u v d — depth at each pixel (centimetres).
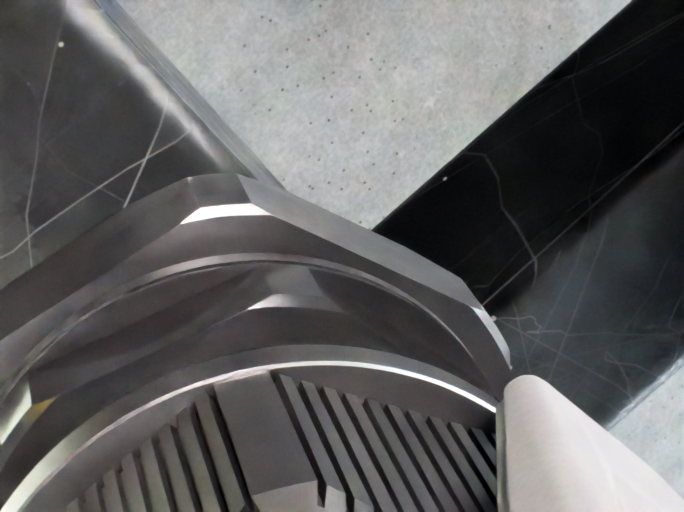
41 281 14.2
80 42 29.7
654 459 115.1
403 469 10.9
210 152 31.9
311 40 90.1
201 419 11.3
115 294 13.4
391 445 11.2
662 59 38.1
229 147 32.6
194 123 31.6
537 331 36.9
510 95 96.7
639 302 37.7
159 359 12.8
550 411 10.6
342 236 14.4
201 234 13.7
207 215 13.7
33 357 13.4
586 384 38.2
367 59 91.9
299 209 14.5
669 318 38.3
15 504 11.7
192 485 10.9
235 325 12.9
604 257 36.7
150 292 13.3
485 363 14.7
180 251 13.7
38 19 29.2
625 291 37.4
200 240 13.7
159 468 11.2
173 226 13.7
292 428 10.8
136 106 30.7
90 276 13.8
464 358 14.1
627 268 37.1
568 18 95.8
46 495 11.6
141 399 11.6
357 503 10.2
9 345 13.7
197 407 11.4
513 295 36.5
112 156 31.0
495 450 12.0
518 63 95.9
